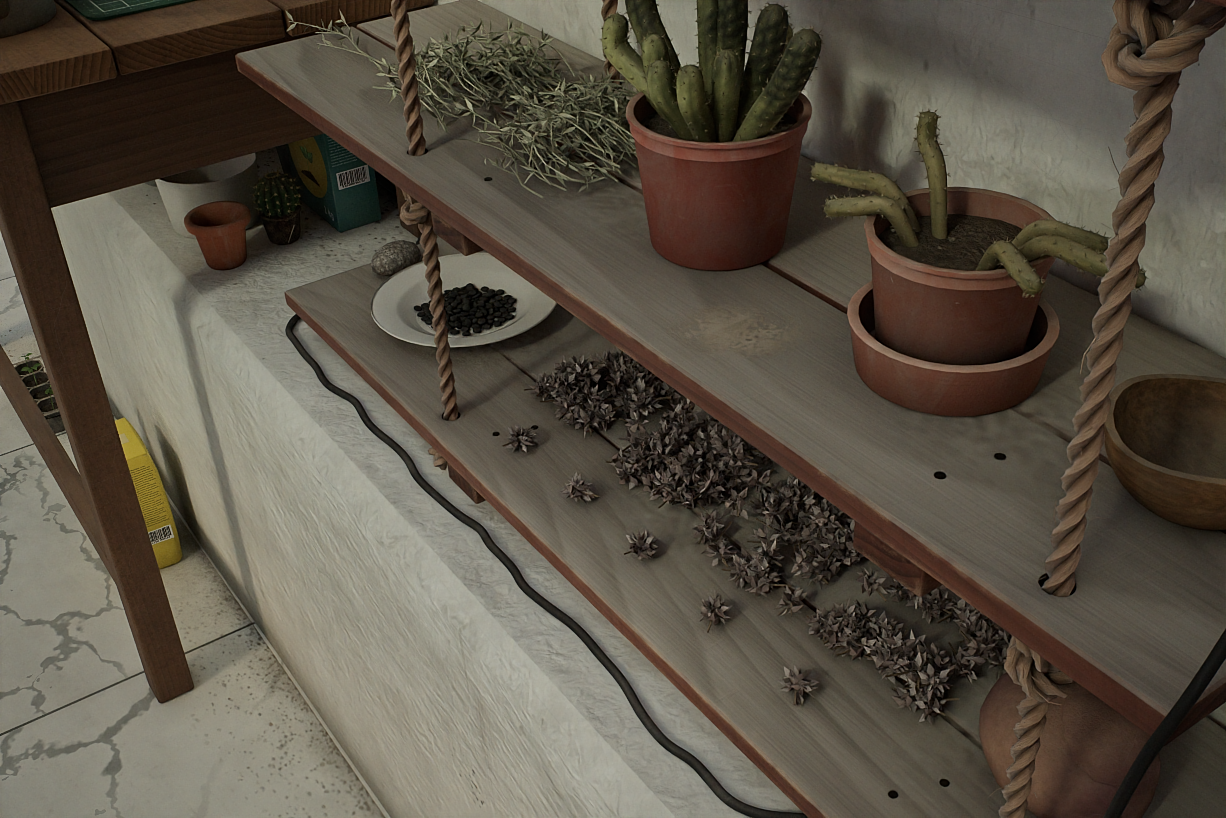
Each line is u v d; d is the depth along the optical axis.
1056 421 0.699
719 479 1.027
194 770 1.557
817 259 0.854
